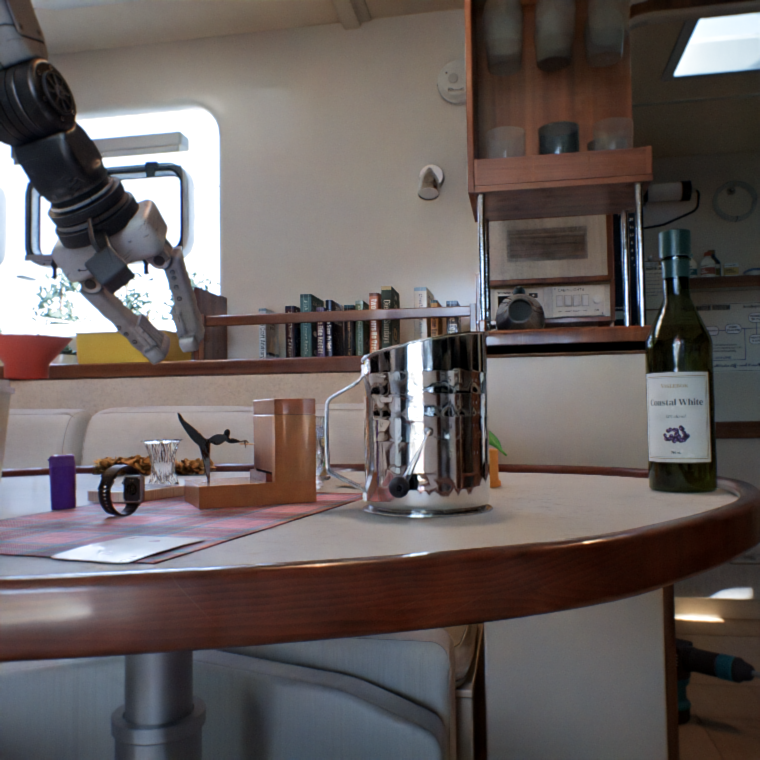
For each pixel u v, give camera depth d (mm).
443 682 1128
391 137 2103
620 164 1306
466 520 641
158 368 1966
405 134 2096
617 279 3209
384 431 679
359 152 2118
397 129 2101
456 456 667
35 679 1128
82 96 2285
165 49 2241
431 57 2091
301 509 722
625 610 1217
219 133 2201
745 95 2778
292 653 1170
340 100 2135
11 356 1108
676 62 2489
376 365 688
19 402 2036
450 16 2086
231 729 1067
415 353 668
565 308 1884
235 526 617
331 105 2139
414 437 665
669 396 831
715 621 2812
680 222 3434
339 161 2128
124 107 2262
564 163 1323
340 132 2131
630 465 1225
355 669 1150
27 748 1124
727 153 3409
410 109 2096
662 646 1205
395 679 1138
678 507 706
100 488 678
